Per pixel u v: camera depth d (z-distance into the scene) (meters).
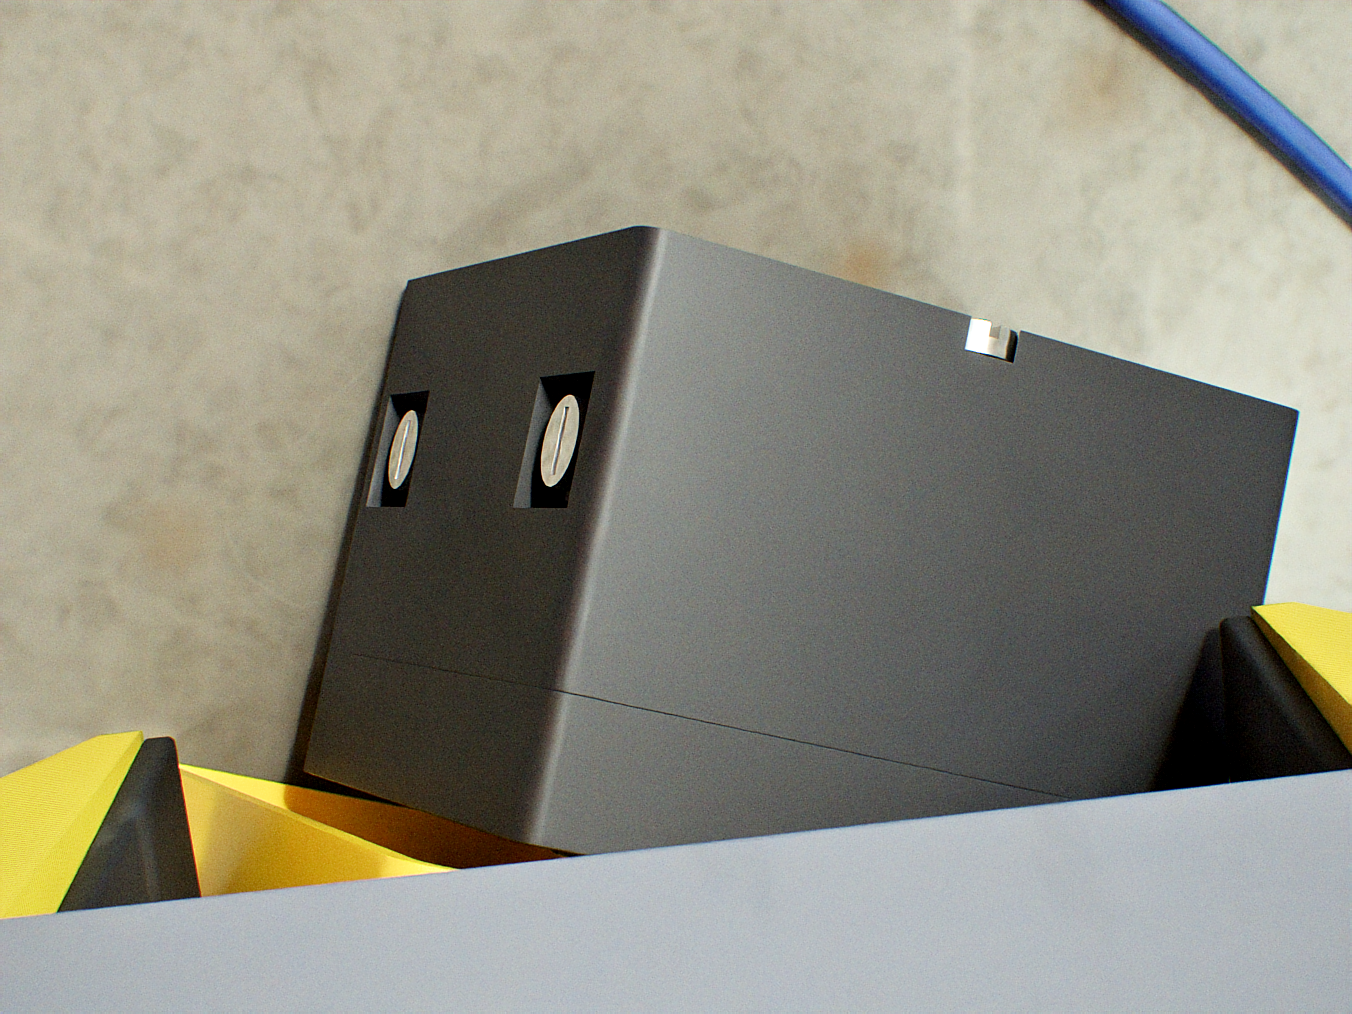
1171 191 0.215
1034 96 0.209
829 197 0.206
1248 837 0.103
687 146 0.202
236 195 0.192
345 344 0.197
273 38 0.190
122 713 0.199
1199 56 0.210
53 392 0.192
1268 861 0.101
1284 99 0.216
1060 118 0.211
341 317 0.197
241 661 0.201
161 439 0.195
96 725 0.199
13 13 0.184
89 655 0.197
